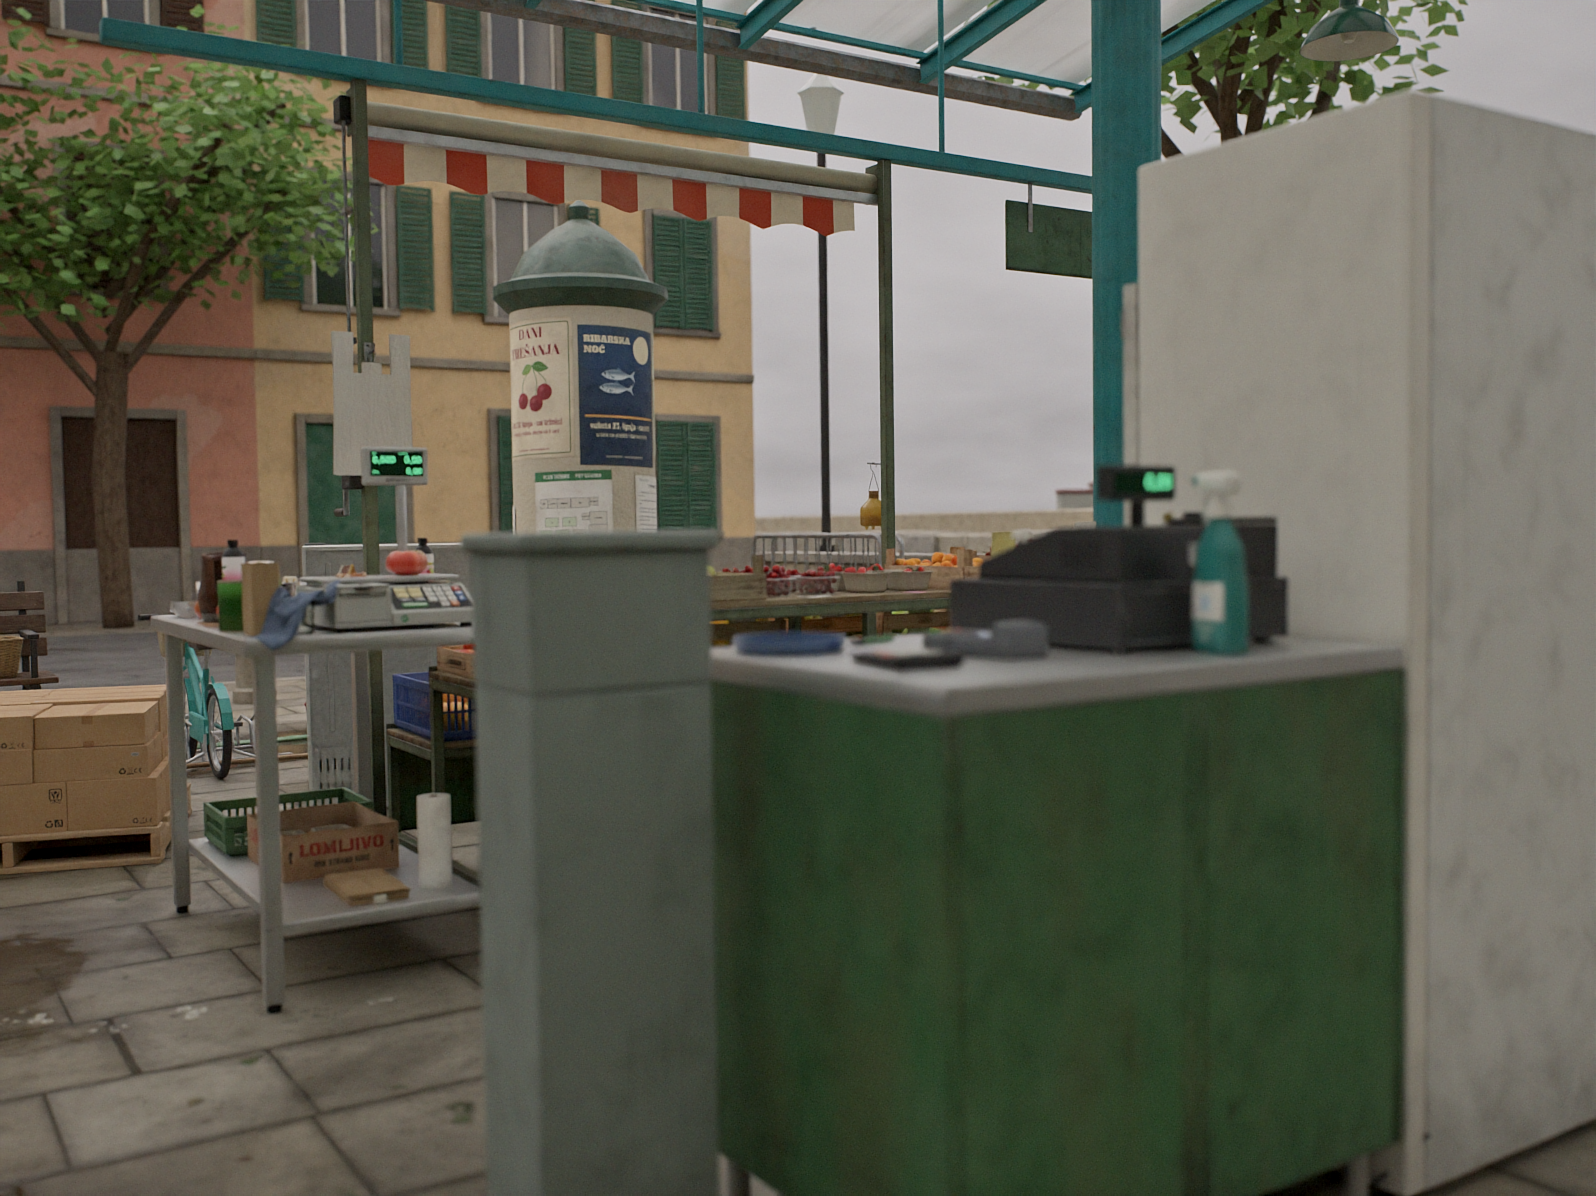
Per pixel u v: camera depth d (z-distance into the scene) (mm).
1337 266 2289
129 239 15878
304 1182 2426
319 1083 2861
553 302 8929
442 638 3427
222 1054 3027
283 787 6186
